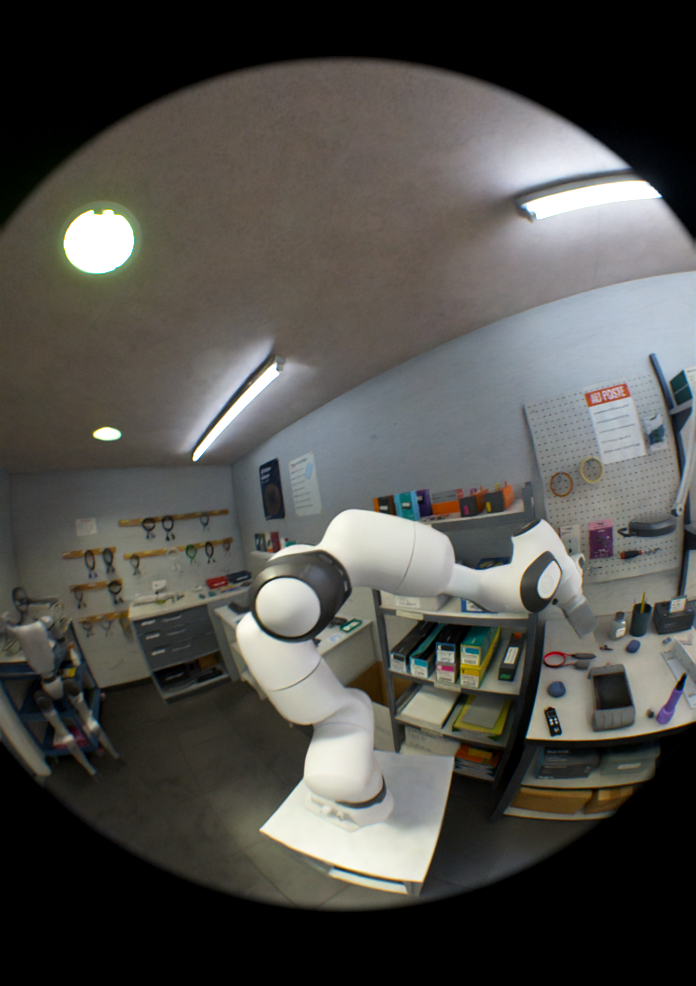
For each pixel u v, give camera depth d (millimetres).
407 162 209
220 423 1419
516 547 373
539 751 346
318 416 1609
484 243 420
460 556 1011
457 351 953
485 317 782
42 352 353
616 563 519
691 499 285
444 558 300
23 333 234
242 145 135
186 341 689
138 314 478
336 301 683
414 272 569
